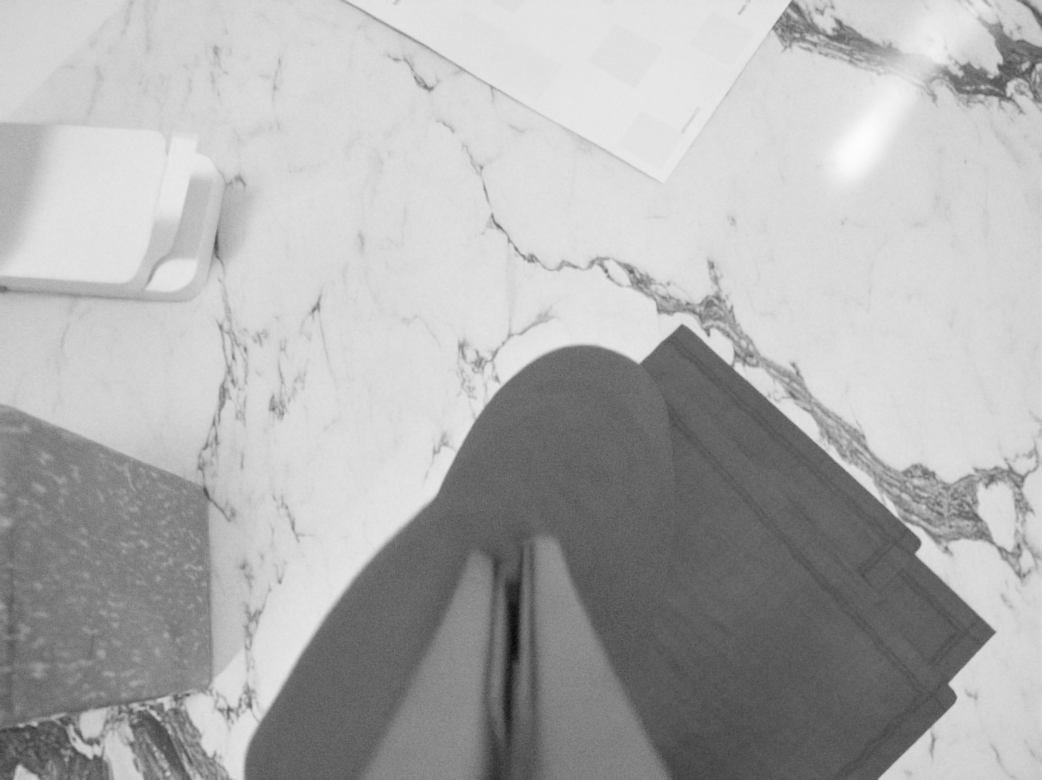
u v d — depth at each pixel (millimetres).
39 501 246
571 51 433
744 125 420
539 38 436
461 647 83
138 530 306
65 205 391
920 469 371
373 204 416
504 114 427
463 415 385
